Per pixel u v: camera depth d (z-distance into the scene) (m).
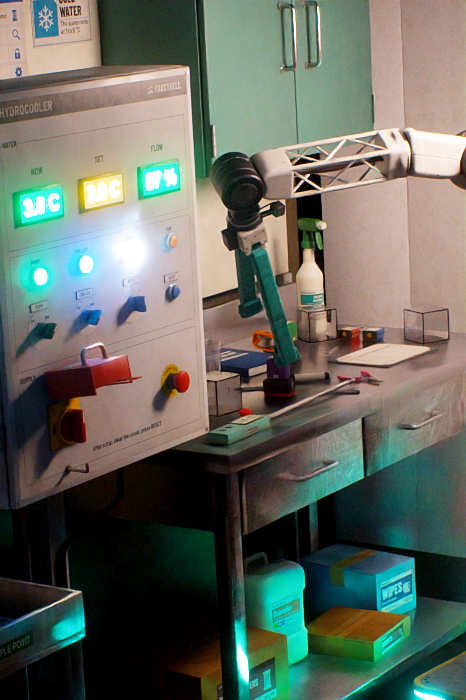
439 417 4.517
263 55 4.493
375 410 4.310
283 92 4.572
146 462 3.983
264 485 4.013
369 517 5.452
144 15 4.381
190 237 3.649
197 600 5.023
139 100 3.493
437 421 4.591
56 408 3.360
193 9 4.305
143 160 3.515
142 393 3.565
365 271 5.301
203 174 4.378
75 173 3.363
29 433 3.316
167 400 3.629
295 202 5.251
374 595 4.871
